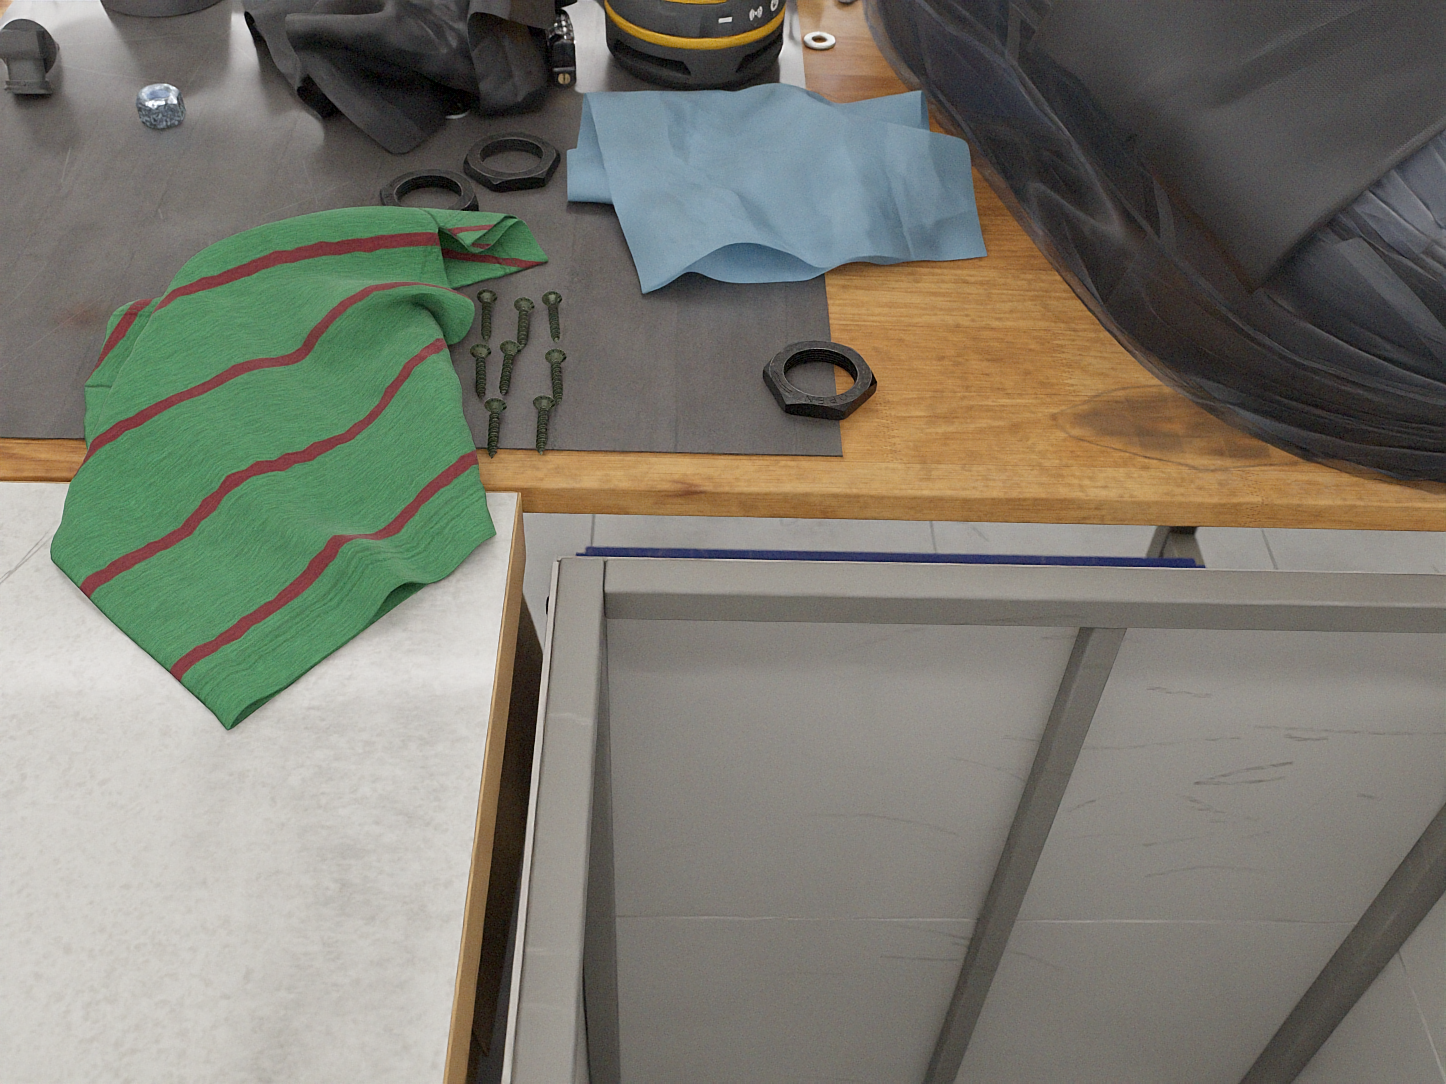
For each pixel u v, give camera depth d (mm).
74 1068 434
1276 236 591
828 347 676
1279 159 591
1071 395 675
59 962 457
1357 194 577
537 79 812
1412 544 1699
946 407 665
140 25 878
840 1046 991
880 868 819
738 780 752
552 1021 477
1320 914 866
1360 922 867
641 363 675
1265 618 630
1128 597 621
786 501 626
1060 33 668
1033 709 710
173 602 558
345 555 566
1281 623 633
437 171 765
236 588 566
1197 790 765
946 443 648
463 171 781
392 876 484
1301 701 708
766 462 634
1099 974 918
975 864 817
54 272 703
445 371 634
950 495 626
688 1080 1029
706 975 911
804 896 841
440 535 584
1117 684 696
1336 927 878
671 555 1222
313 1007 450
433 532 585
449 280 709
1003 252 754
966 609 623
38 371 651
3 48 797
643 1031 970
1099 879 831
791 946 885
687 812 773
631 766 741
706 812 774
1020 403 669
